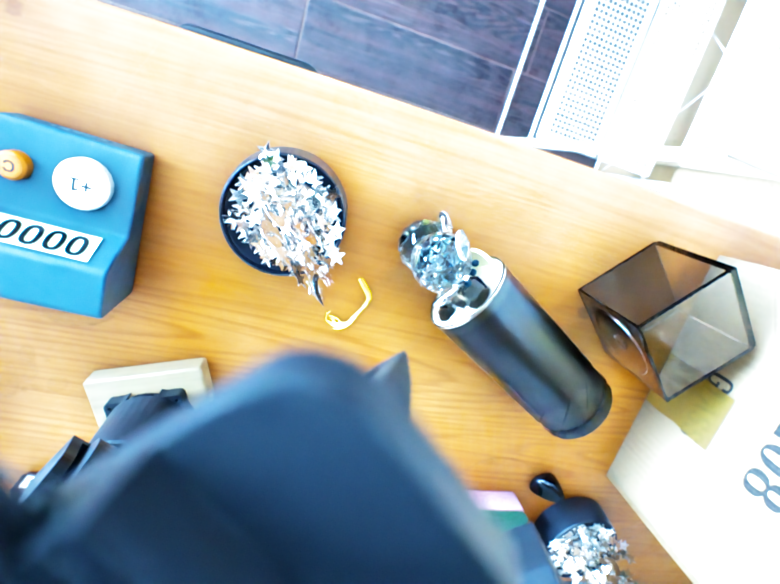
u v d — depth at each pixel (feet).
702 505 1.126
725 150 1.694
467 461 1.340
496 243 1.105
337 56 3.518
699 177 3.140
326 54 3.501
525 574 0.393
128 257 0.908
